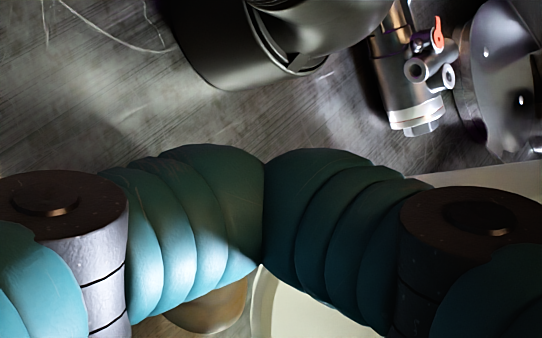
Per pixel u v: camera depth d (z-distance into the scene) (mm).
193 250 103
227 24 310
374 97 412
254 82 329
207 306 271
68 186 100
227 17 309
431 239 91
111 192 100
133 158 302
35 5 281
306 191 105
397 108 402
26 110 274
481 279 86
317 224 103
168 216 101
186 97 324
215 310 272
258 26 307
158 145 311
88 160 289
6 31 272
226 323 277
